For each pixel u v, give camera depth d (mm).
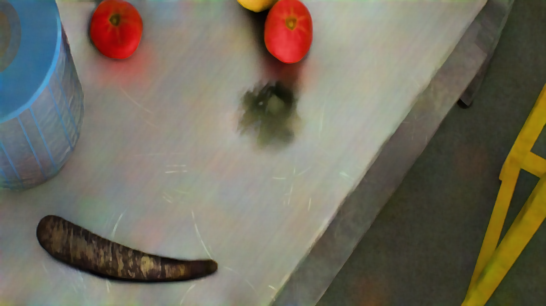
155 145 1424
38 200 1403
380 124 1434
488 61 2181
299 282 2011
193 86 1444
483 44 2111
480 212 2303
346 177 1415
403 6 1477
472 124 2352
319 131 1431
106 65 1451
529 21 2414
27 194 1405
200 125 1431
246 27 1466
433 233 2291
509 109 2362
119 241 1391
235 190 1410
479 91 2371
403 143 2080
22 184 1390
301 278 2013
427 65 1456
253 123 1432
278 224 1399
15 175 1361
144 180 1412
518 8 2422
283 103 1439
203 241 1392
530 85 2376
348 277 2265
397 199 2308
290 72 1451
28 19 1254
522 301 2256
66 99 1323
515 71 2384
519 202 2309
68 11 1470
